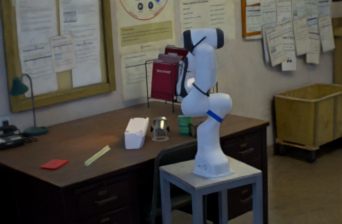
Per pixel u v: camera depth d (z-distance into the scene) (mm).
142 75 4939
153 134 4042
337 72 6601
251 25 5675
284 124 5920
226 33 5504
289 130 5896
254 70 5811
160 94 4684
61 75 4439
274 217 4670
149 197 3850
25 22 4191
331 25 6451
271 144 6111
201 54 3193
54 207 3329
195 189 3139
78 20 4467
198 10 5249
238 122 4217
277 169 5714
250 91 5810
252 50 5760
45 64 4333
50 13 4310
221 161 3275
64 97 4450
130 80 4868
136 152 3683
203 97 3246
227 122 4233
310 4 6214
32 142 4006
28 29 4213
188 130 3986
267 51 5848
